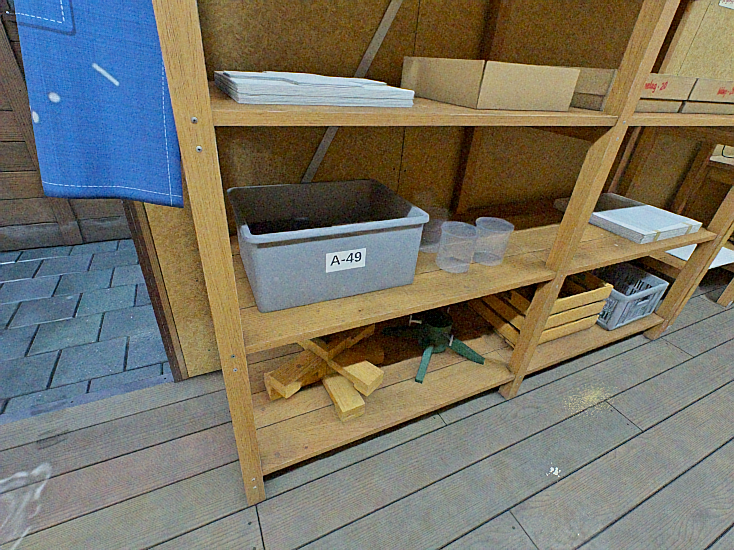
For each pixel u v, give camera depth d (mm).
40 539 819
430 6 978
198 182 487
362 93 599
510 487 996
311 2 858
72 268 1782
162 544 827
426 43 1022
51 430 1046
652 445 1145
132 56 484
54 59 456
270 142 973
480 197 1407
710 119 948
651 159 1777
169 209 948
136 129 522
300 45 892
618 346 1557
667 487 1028
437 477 1007
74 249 1940
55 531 834
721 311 1860
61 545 812
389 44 981
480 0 1028
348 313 769
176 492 925
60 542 817
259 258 679
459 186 1293
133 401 1150
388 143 1125
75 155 508
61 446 1007
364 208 1043
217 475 969
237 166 967
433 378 1162
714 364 1500
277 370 993
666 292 1990
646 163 1776
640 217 1341
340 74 965
